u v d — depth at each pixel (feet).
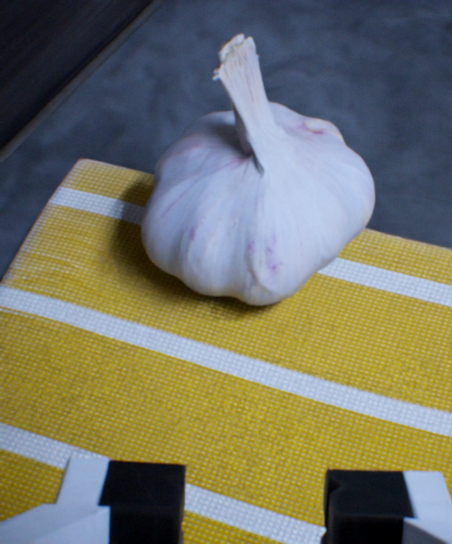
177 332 1.253
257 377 1.219
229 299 1.285
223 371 1.223
